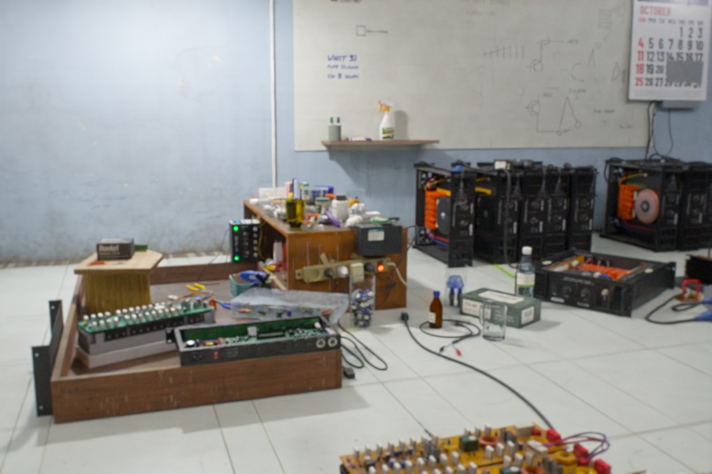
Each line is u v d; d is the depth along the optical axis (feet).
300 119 13.031
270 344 6.358
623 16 14.893
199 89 12.370
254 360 6.318
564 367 7.246
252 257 10.295
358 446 5.512
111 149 12.076
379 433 5.736
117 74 11.891
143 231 12.498
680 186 13.033
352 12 12.985
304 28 12.751
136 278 8.372
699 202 13.176
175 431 5.744
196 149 12.540
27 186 11.751
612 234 14.591
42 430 5.745
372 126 13.514
